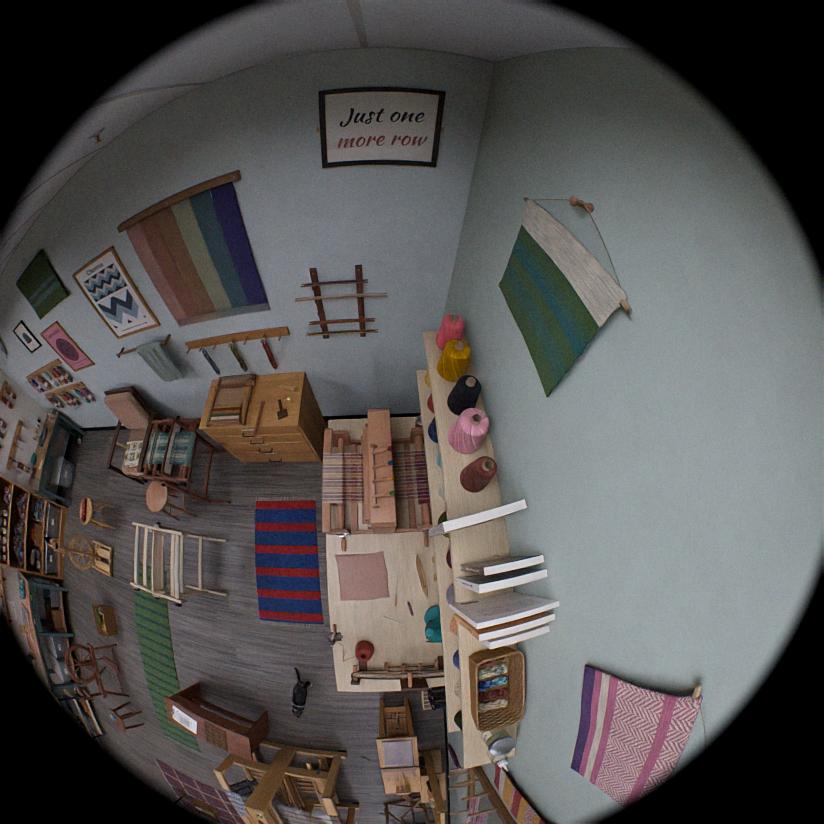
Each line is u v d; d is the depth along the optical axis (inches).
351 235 43.27
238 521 87.73
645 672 7.41
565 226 16.90
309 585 80.26
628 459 14.05
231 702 51.53
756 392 4.65
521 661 23.78
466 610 23.96
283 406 73.29
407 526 65.31
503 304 31.79
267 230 38.95
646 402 12.42
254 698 55.05
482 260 36.33
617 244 12.11
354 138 26.02
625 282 12.50
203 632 64.79
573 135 10.81
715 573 5.76
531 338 24.47
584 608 16.06
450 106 21.36
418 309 61.96
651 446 12.05
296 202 35.22
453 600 34.88
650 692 5.51
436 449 50.50
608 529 15.36
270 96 16.03
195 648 60.38
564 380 21.31
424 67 14.90
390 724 52.68
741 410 5.65
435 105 21.19
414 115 22.92
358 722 55.84
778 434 3.37
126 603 60.12
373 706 60.05
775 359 3.27
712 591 5.51
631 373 13.53
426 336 47.22
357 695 61.99
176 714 29.90
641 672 7.73
